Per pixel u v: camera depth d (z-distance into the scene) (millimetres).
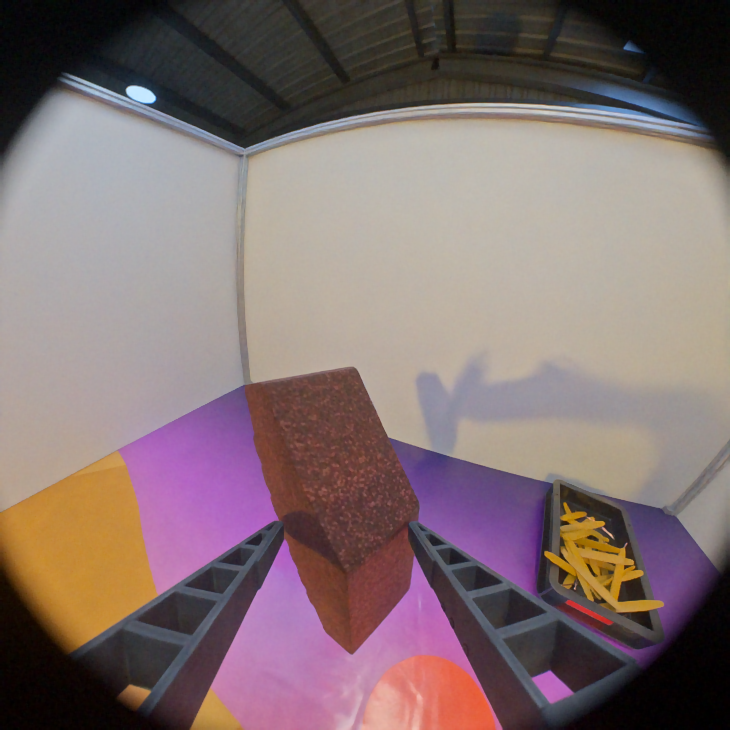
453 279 471
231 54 1569
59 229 257
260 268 678
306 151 495
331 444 107
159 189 401
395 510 109
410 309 533
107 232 337
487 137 338
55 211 242
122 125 278
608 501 368
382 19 1371
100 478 359
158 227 435
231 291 710
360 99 2292
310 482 91
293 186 544
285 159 525
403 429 645
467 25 1312
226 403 733
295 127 2658
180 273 529
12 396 237
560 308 392
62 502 281
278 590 272
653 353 321
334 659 196
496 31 1278
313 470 95
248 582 59
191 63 1539
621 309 333
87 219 295
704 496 290
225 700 137
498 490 492
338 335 636
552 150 298
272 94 2249
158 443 504
